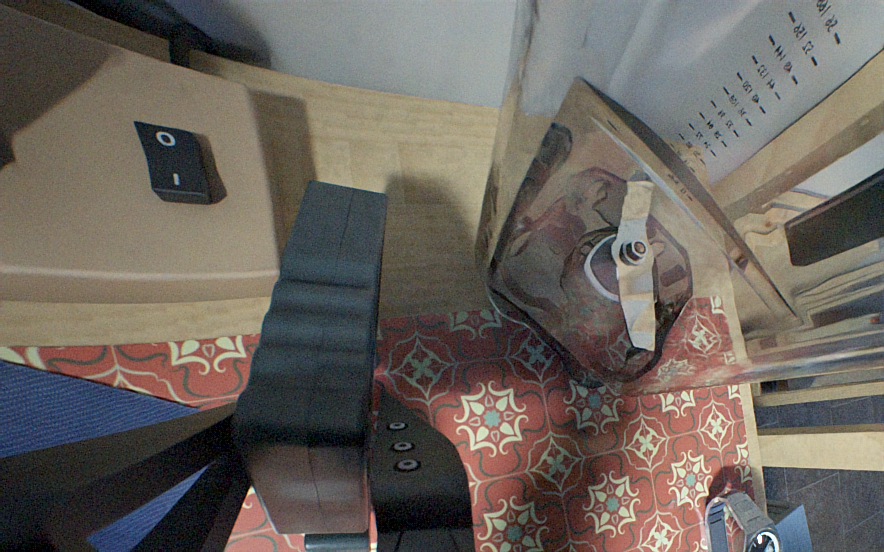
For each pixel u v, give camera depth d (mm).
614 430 275
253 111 166
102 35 170
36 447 154
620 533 276
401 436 101
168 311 173
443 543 80
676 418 298
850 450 323
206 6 178
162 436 87
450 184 233
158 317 172
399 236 220
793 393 1182
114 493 70
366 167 212
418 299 225
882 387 958
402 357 220
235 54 196
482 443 238
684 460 300
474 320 237
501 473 242
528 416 250
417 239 224
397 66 215
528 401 250
